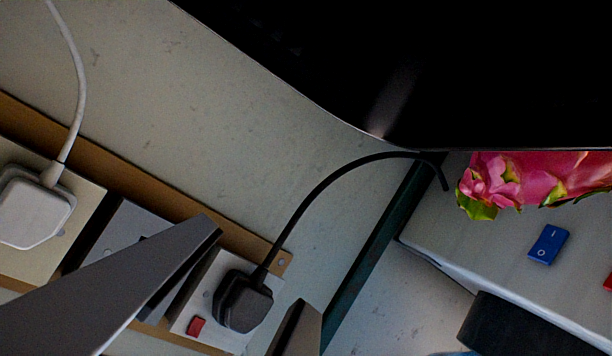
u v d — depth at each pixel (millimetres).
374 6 281
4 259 331
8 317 72
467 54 250
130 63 383
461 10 270
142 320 94
